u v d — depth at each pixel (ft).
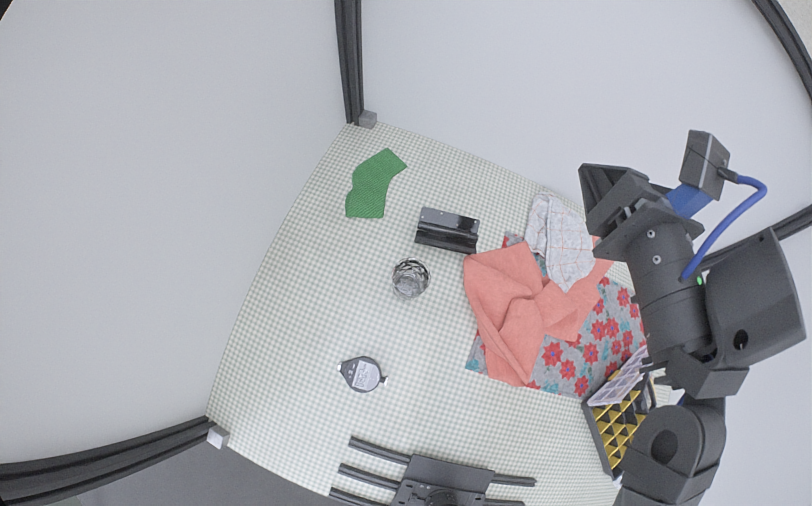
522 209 2.193
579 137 1.642
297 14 0.958
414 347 1.770
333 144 2.178
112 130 0.422
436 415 1.644
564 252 1.956
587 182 0.773
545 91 1.440
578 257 1.991
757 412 0.682
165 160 0.715
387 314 1.816
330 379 1.640
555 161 1.965
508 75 1.448
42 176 0.204
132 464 0.551
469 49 1.371
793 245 0.701
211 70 0.717
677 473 0.227
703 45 0.546
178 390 1.097
